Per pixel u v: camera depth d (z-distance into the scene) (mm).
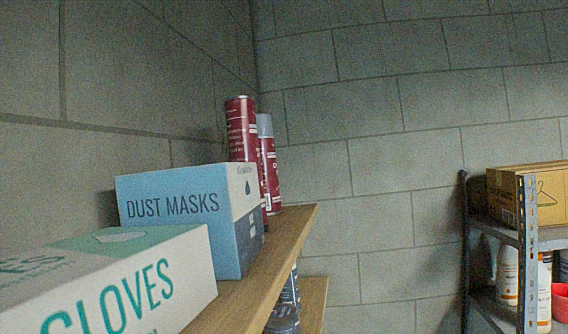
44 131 258
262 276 291
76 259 153
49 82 265
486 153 1022
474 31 1009
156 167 458
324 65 1118
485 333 1035
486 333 1035
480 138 1024
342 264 1132
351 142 1111
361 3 1082
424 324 1081
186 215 289
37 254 169
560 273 797
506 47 988
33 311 95
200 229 238
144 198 293
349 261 1127
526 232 626
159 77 485
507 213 801
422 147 1066
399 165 1083
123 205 296
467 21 1012
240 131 482
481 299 950
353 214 1119
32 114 245
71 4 293
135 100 416
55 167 268
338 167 1123
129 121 399
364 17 1083
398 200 1088
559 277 855
